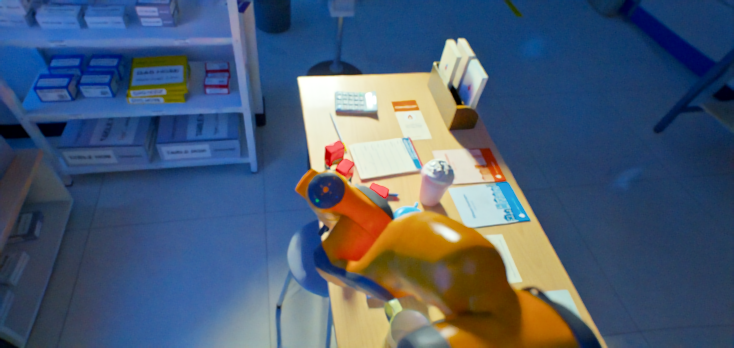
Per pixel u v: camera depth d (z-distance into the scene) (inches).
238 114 87.90
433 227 19.41
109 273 72.18
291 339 67.47
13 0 58.70
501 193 52.45
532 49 130.52
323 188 28.94
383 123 59.32
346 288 42.56
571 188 93.88
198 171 88.20
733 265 84.29
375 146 55.68
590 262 81.67
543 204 90.18
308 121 58.29
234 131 83.10
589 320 42.59
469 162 55.51
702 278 81.62
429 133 58.68
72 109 70.99
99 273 72.04
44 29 61.68
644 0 140.19
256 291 72.15
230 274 73.79
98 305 68.52
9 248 70.53
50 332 65.36
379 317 40.92
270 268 75.11
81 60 75.01
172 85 72.38
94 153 78.43
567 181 95.18
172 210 81.43
